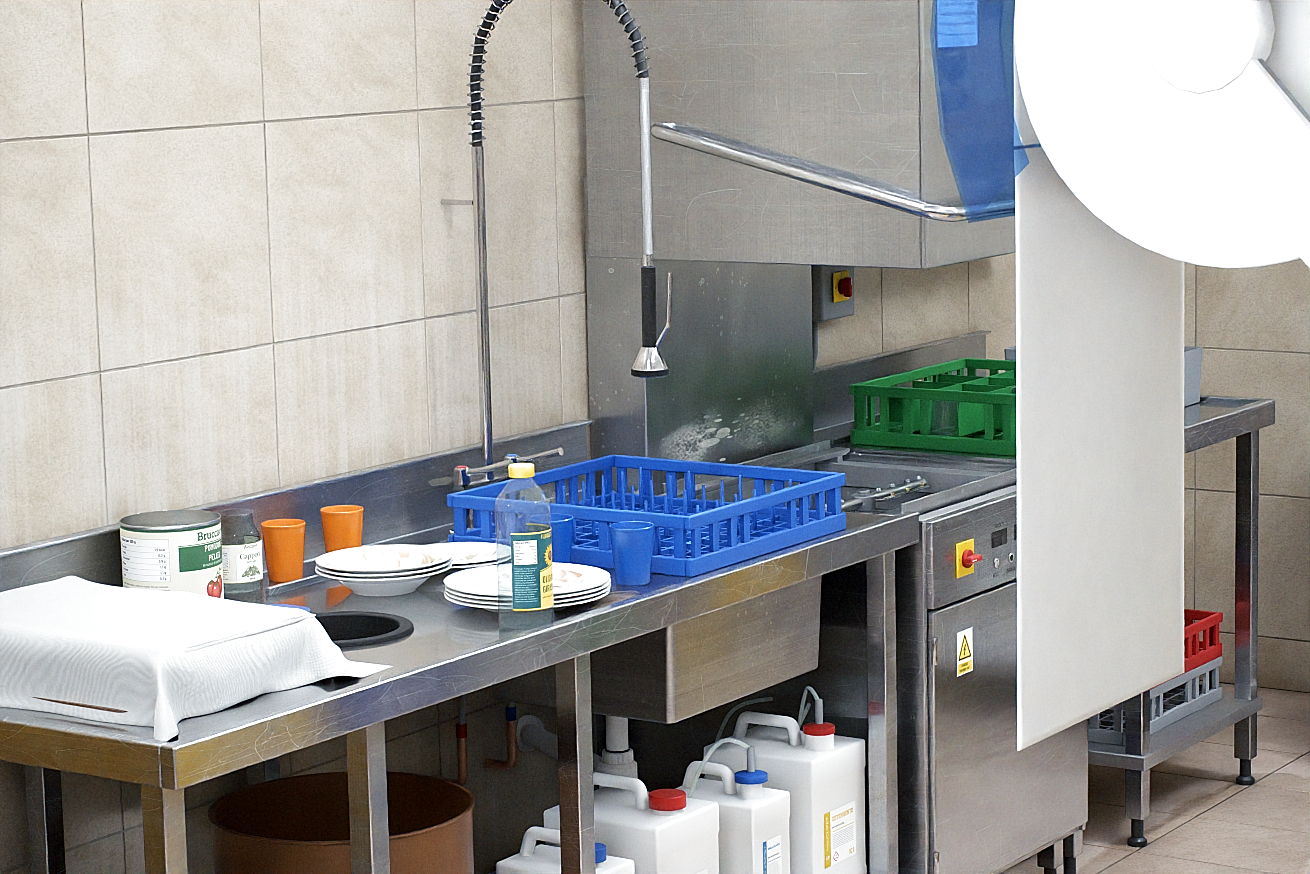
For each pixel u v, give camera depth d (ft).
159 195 15.800
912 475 20.095
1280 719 24.529
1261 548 25.460
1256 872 20.358
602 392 19.064
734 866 17.060
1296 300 24.983
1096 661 5.856
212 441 16.263
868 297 22.023
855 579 18.130
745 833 16.987
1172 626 6.141
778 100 17.992
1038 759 19.201
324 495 16.971
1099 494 5.821
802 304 20.383
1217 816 21.738
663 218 18.566
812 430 20.600
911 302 22.561
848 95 17.720
